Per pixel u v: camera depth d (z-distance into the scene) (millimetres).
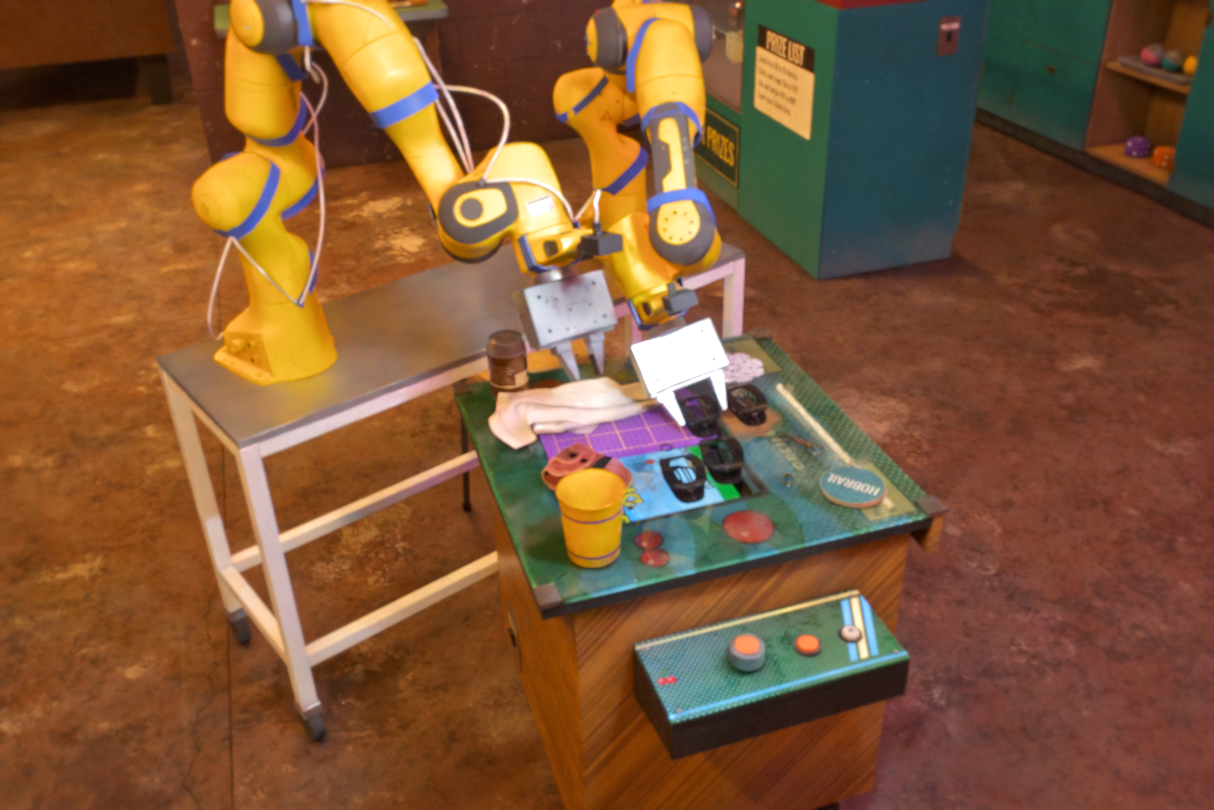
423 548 2568
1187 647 2219
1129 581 2398
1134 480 2724
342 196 4680
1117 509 2623
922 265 3889
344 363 1928
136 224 4459
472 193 1464
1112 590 2374
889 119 3582
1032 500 2664
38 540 2636
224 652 2284
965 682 2153
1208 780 1934
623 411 1740
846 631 1466
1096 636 2253
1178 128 4504
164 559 2559
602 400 1761
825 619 1498
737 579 1472
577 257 1541
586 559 1421
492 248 1569
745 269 3902
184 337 3558
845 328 3483
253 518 1804
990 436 2916
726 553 1459
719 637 1473
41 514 2728
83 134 5592
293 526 2656
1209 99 3954
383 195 4676
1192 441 2868
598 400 1760
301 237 4285
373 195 4680
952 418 2999
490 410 1797
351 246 4191
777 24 3737
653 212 1638
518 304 1498
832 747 1721
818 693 1407
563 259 1505
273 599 1895
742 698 1377
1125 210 4290
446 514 2681
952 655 2218
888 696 1456
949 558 2483
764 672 1415
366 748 2050
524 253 1496
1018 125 5091
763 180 4077
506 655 2253
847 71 3448
